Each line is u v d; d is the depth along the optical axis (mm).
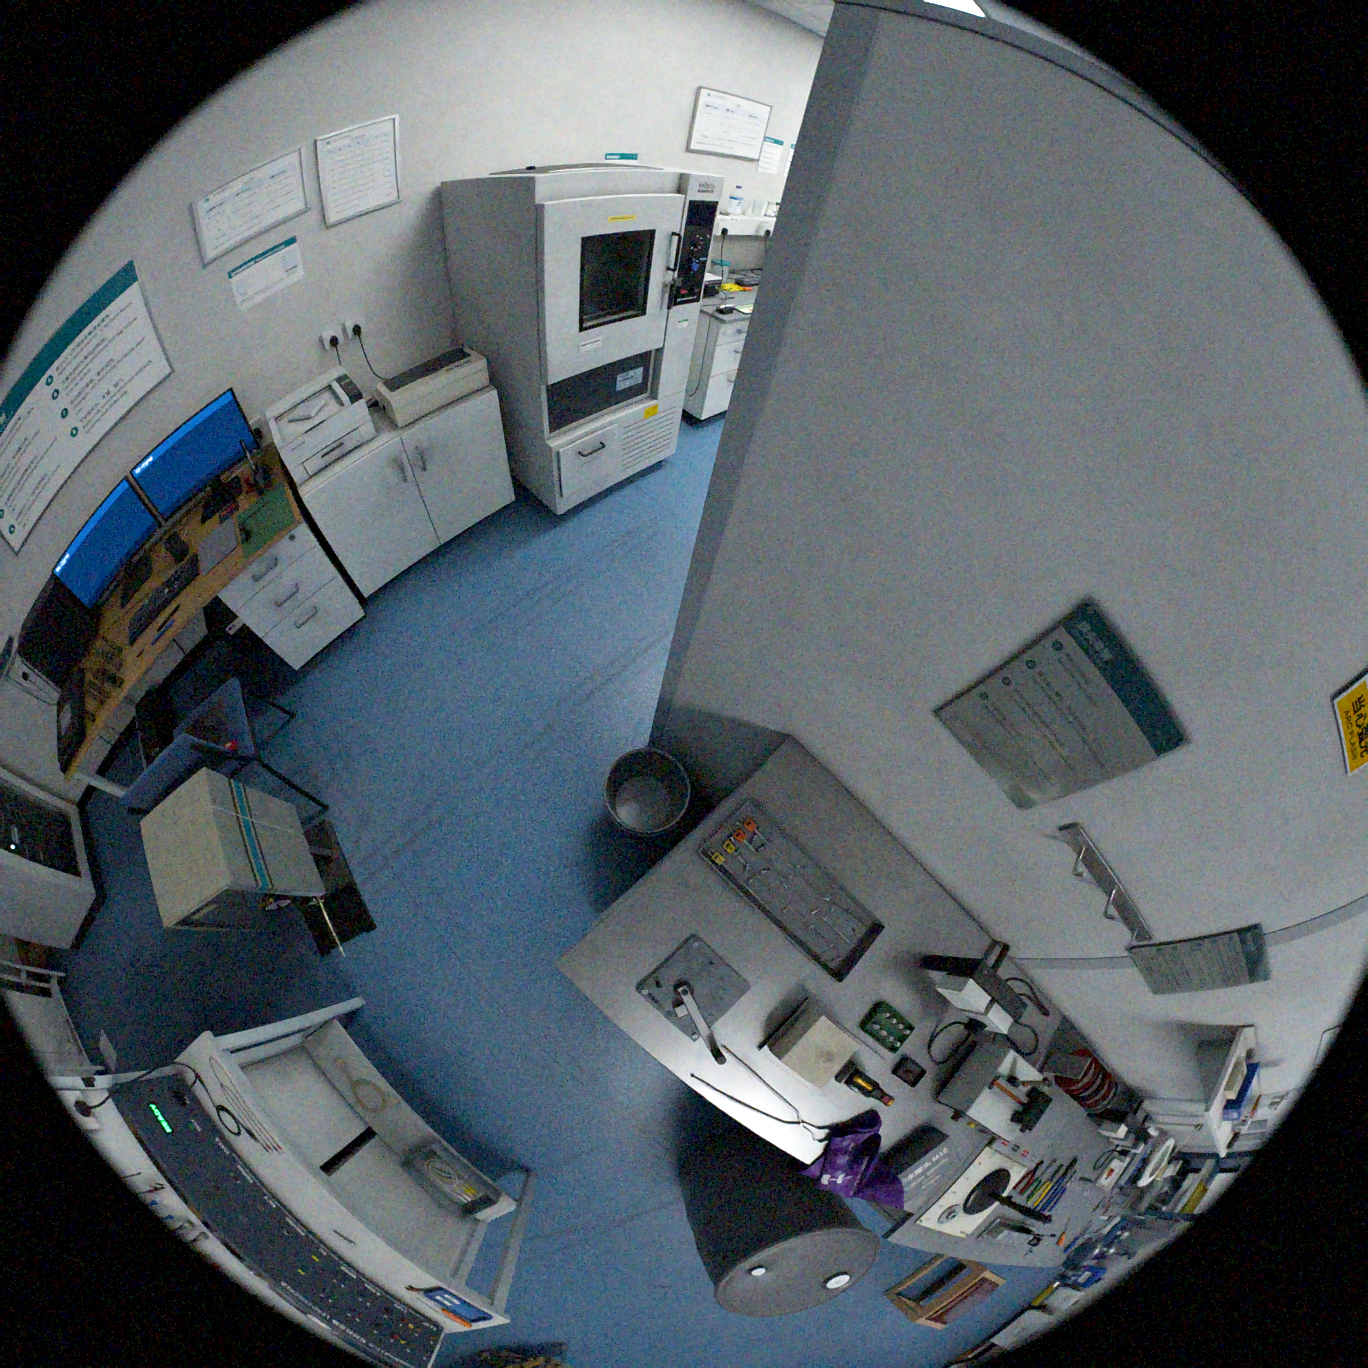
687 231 1217
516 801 1629
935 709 604
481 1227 668
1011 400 290
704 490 2427
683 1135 1148
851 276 312
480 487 1923
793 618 729
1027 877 620
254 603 1221
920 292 279
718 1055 619
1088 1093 493
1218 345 94
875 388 386
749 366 473
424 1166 782
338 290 1061
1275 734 176
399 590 1932
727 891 810
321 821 1409
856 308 335
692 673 1137
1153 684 309
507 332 1400
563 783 1684
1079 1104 513
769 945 773
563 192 856
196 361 757
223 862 690
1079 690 393
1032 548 363
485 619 1926
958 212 194
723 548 748
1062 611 370
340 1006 1037
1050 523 332
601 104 918
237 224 453
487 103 670
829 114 173
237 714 1133
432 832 1527
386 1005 1207
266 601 1266
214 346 785
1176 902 351
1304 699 133
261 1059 697
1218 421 135
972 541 415
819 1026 646
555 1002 1338
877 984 751
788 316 390
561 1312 521
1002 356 268
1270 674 172
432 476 1665
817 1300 355
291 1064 806
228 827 771
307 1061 891
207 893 643
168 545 964
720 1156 1000
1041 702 446
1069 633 372
